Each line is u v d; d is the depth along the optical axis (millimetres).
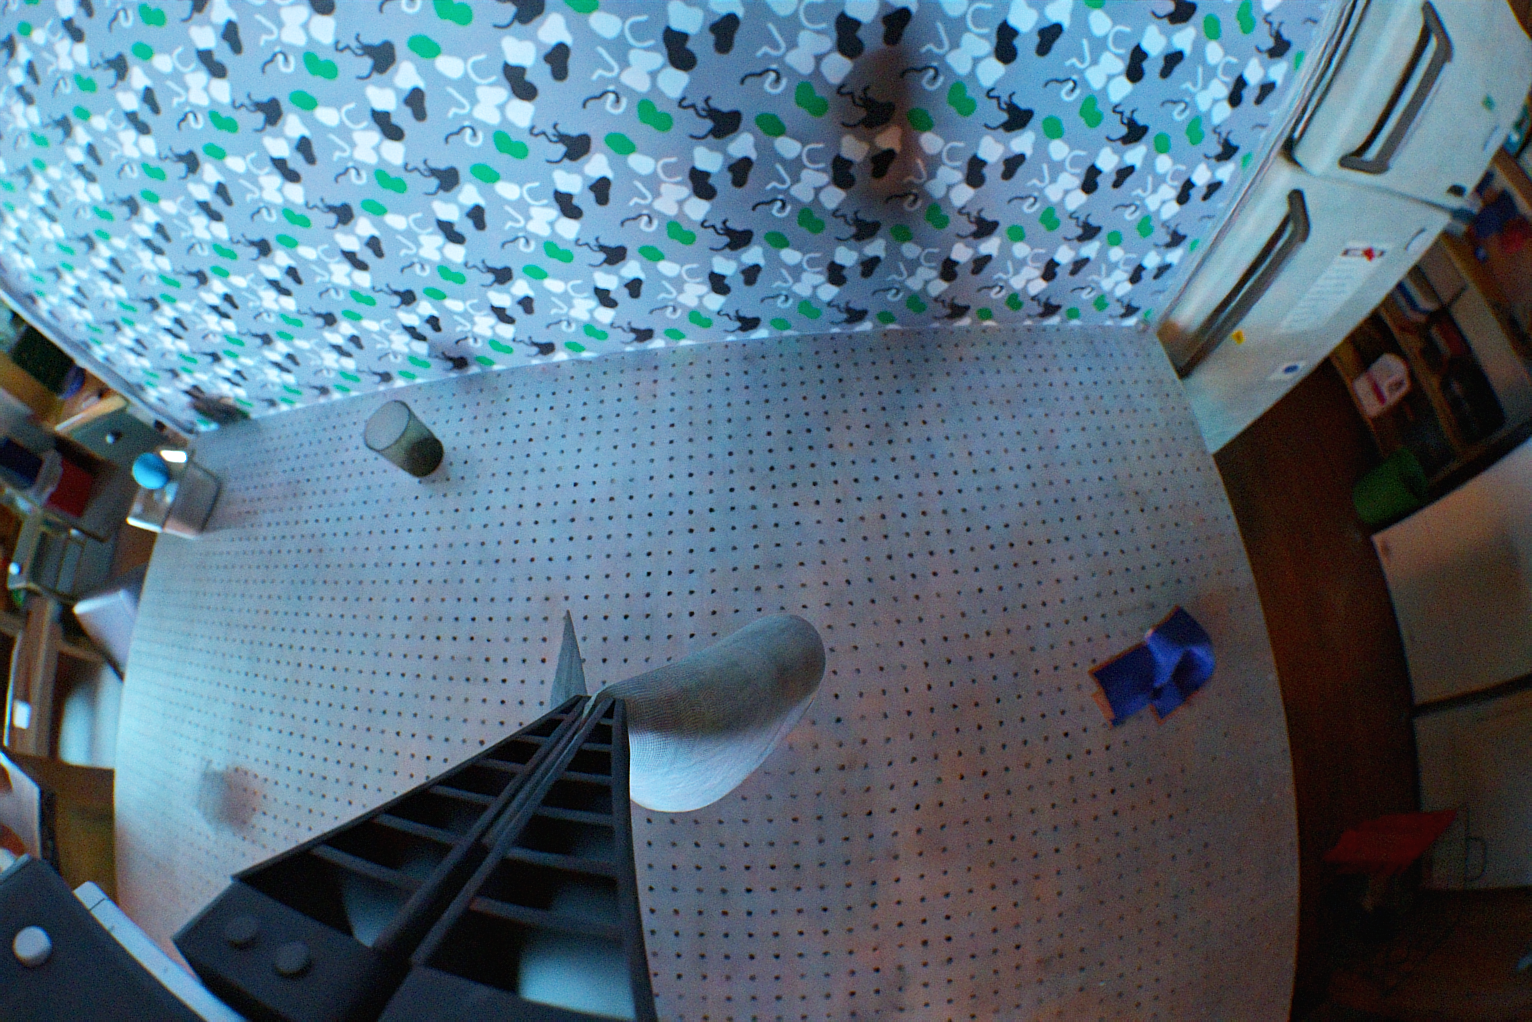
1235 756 432
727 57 386
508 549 640
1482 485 690
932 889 434
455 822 66
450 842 56
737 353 735
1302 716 1058
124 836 463
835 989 397
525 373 761
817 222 563
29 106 175
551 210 526
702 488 651
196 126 322
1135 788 444
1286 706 1086
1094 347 689
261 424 800
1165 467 598
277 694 576
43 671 1083
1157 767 448
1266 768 415
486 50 353
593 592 607
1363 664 1064
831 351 722
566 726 91
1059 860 426
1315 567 1244
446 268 581
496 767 75
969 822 459
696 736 148
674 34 364
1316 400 1507
